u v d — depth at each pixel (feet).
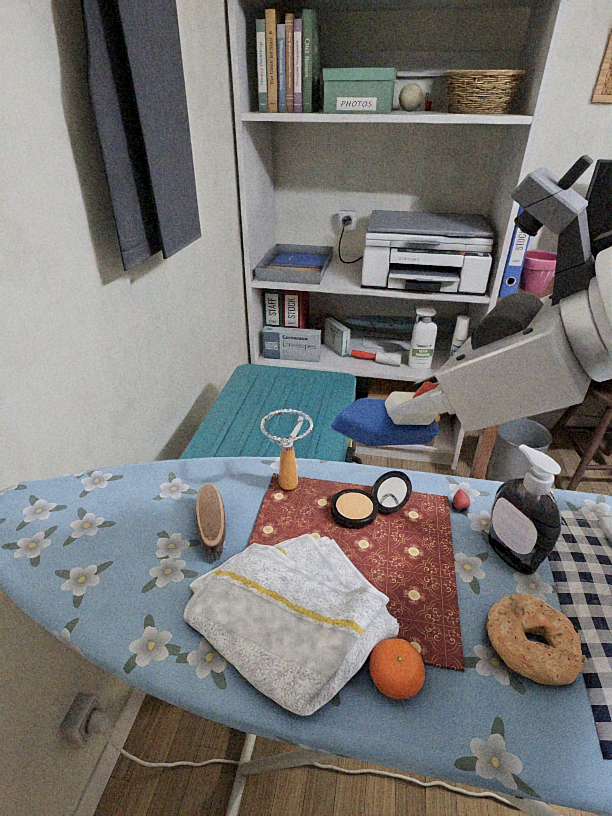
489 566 1.906
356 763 3.845
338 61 5.511
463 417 1.051
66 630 1.688
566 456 7.047
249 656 1.522
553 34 4.066
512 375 0.944
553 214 0.880
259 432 3.743
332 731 1.420
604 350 0.894
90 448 3.092
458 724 1.433
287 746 3.944
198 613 1.658
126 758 3.873
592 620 1.709
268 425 3.821
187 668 1.571
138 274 3.448
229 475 2.352
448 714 1.456
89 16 2.310
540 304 1.078
